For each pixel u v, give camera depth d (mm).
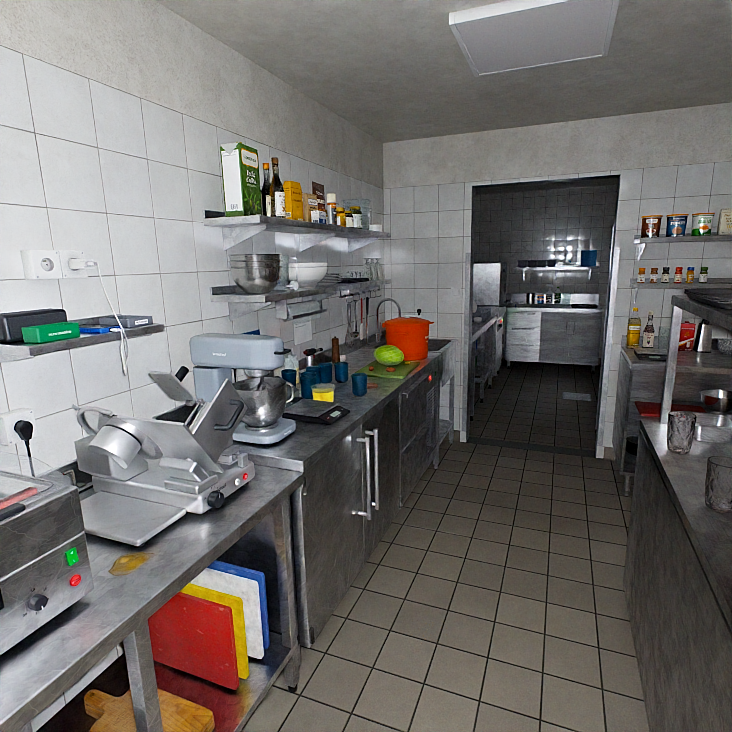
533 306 6711
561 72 2469
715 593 976
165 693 1484
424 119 3244
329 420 1955
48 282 1424
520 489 3281
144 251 1742
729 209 3035
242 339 1735
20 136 1327
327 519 1851
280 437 1764
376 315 3848
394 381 2636
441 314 3987
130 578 1084
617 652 1917
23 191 1343
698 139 3117
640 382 3530
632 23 1964
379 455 2367
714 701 943
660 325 3418
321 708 1702
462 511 3010
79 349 1529
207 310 2072
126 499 1388
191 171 1935
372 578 2394
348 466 2012
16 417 1318
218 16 1838
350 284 2780
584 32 1952
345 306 3397
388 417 2460
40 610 917
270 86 2400
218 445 1357
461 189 3722
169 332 1878
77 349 1523
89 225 1535
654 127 3190
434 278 3946
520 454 3864
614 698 1717
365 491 2217
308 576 1731
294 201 2313
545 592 2267
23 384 1375
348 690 1772
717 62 2383
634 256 3387
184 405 1956
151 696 1102
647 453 1759
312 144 2825
